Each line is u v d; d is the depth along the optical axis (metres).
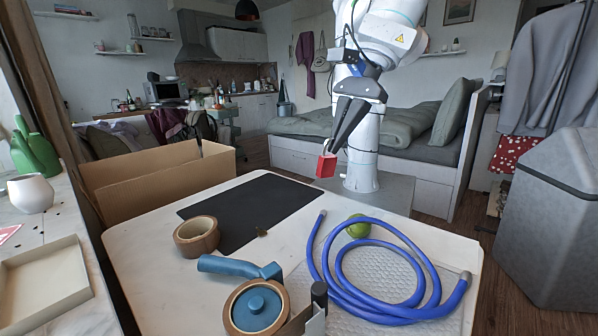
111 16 3.116
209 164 0.901
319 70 3.870
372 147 0.892
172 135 2.608
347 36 0.811
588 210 0.865
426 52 2.772
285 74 4.636
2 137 0.734
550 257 0.992
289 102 4.510
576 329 0.966
